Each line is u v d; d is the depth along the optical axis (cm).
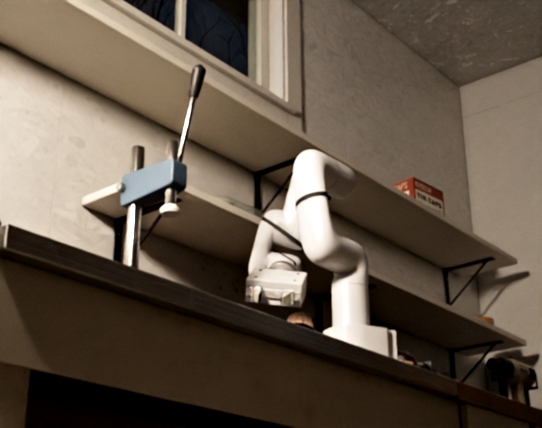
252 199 278.5
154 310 139.9
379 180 289.9
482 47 389.7
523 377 278.6
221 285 257.6
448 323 317.7
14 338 119.2
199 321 147.0
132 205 188.3
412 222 318.6
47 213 215.9
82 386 190.8
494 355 368.8
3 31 212.9
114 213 228.9
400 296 290.2
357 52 352.7
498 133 398.4
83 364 126.8
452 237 331.6
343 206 305.8
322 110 322.4
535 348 358.6
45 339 122.9
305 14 329.7
